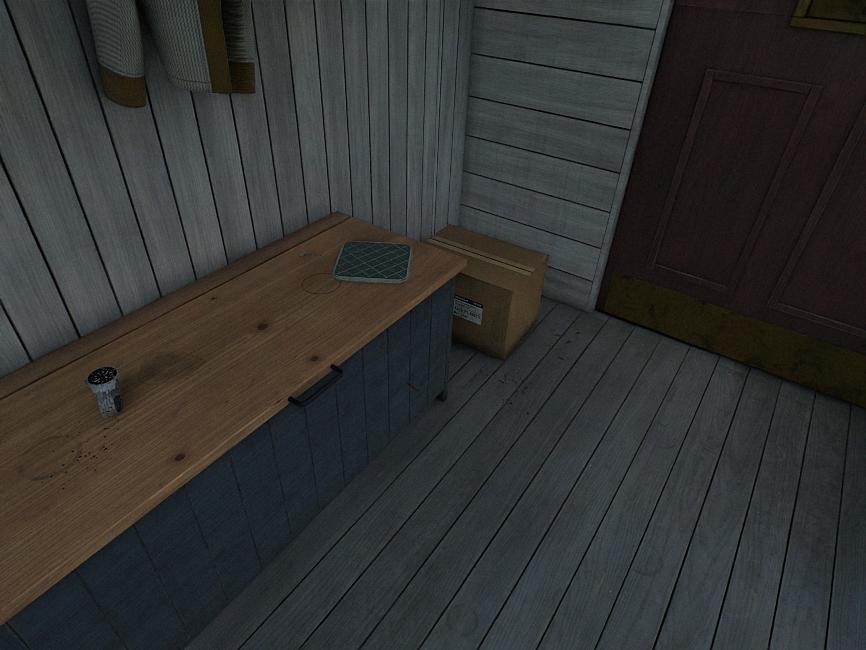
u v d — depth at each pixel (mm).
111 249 979
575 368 1661
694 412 1527
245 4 863
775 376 1660
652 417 1507
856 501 1306
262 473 954
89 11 793
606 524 1235
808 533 1233
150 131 959
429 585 1110
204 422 833
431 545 1181
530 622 1058
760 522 1252
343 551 1164
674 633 1050
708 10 1323
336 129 1332
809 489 1330
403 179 1639
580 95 1562
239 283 1143
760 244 1504
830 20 1204
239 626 1036
